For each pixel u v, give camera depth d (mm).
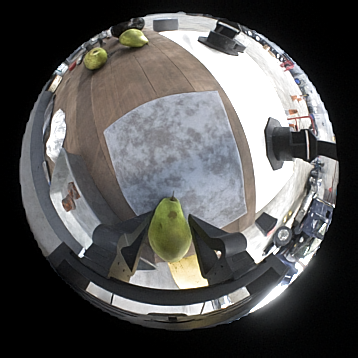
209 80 102
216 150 126
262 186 231
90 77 64
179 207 114
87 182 100
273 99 167
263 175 223
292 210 1952
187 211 142
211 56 127
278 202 1435
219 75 151
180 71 95
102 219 95
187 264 355
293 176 1374
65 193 113
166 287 357
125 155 117
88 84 71
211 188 137
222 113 115
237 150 128
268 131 186
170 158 124
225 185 138
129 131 111
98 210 97
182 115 113
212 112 114
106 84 84
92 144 108
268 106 175
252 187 147
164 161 124
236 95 168
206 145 124
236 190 142
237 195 145
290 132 117
